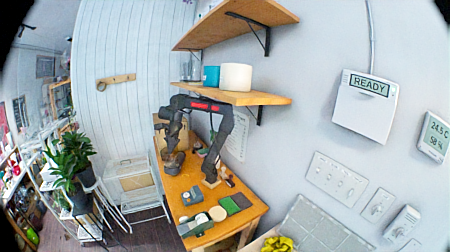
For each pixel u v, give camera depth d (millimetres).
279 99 410
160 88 1211
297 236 458
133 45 874
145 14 787
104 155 1062
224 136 635
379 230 204
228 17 381
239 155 811
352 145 306
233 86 441
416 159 131
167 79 1210
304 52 372
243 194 709
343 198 331
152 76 1117
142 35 881
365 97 230
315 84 374
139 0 667
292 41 394
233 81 434
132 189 1335
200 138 1344
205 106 579
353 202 299
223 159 998
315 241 391
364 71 233
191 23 1074
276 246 455
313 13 288
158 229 1185
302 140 457
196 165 922
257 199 689
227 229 516
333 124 351
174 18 964
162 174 791
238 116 754
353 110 265
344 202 327
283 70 463
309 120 420
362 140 278
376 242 200
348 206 313
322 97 365
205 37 645
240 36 609
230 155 903
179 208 586
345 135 322
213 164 700
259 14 335
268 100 385
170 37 1038
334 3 214
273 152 586
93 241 703
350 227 301
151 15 822
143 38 901
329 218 370
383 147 223
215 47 832
